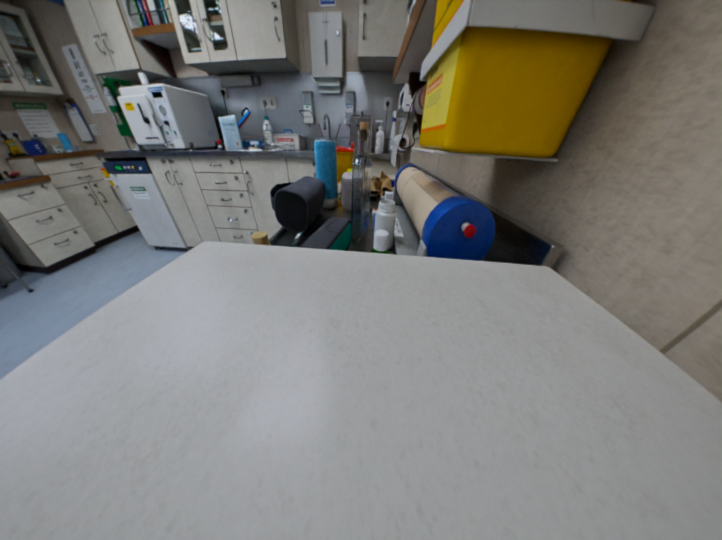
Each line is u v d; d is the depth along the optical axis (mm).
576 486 59
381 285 144
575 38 148
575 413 76
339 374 88
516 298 136
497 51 158
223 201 1606
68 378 79
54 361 85
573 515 53
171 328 106
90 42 1291
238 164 1436
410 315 120
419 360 95
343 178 547
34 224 1444
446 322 116
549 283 152
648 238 133
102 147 2004
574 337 108
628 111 146
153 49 1414
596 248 168
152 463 60
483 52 160
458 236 239
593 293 168
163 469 59
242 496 56
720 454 62
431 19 332
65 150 1878
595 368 92
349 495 57
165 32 1277
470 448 67
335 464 63
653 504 54
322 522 53
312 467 62
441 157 565
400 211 554
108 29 1249
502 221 268
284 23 1217
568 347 102
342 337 105
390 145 1458
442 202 246
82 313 1232
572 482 59
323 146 507
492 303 131
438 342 104
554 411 77
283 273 153
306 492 58
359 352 98
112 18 1217
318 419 74
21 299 1306
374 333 108
